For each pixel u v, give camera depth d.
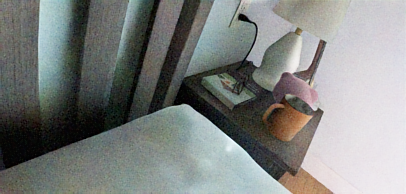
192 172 0.254
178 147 0.284
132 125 0.317
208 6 0.436
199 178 0.250
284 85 0.624
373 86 1.148
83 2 0.303
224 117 0.563
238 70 0.829
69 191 0.185
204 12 0.438
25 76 0.253
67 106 0.396
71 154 0.235
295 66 0.730
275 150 0.518
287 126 0.530
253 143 0.533
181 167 0.256
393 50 1.049
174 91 0.544
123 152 0.253
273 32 1.104
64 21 0.299
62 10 0.287
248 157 0.347
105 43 0.321
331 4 0.579
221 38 0.706
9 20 0.204
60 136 0.425
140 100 0.482
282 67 0.724
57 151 0.245
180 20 0.448
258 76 0.780
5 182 0.181
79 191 0.188
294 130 0.534
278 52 0.721
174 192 0.222
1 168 0.350
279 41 0.734
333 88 1.276
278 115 0.543
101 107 0.399
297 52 0.715
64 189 0.186
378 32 1.071
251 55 1.056
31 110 0.287
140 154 0.257
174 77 0.503
